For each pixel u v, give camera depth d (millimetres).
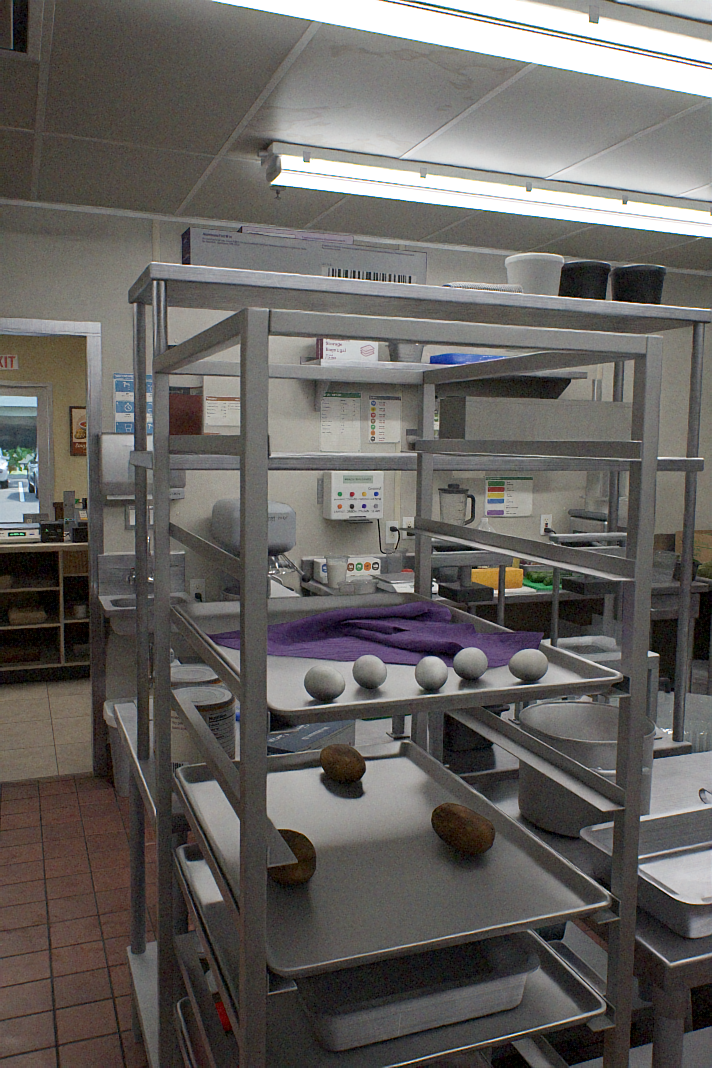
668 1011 1254
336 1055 1098
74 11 2140
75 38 2285
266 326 908
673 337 5165
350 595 1671
